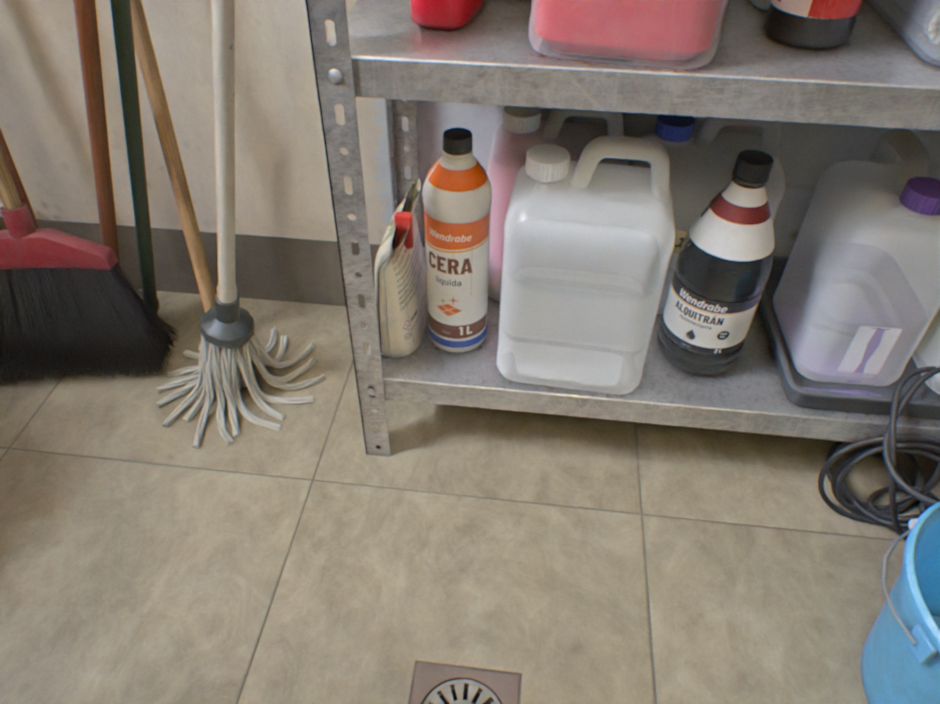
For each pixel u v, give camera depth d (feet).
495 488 3.280
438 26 2.281
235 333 3.374
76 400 3.670
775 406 2.960
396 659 2.694
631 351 2.811
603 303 2.672
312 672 2.656
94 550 3.029
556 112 3.039
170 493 3.247
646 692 2.610
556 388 3.029
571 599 2.877
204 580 2.929
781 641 2.754
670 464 3.387
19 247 3.368
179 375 3.800
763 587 2.921
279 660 2.688
